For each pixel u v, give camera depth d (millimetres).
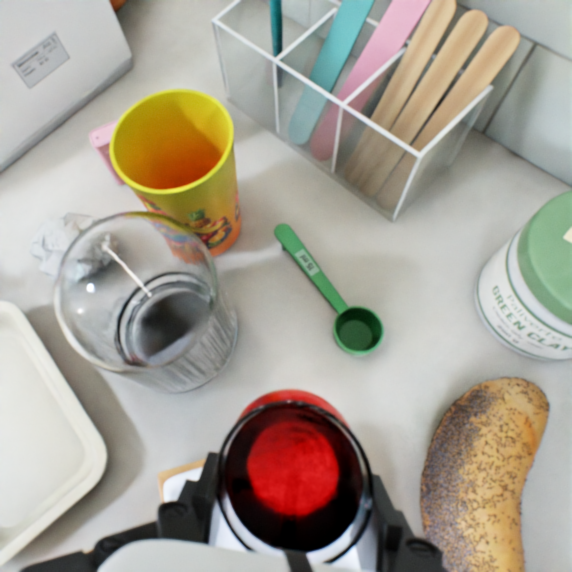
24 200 456
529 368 332
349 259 383
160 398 362
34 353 386
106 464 330
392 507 161
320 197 409
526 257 272
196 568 114
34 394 376
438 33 324
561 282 260
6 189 464
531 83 341
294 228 401
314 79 395
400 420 331
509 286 296
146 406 362
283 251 394
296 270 386
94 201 443
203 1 526
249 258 397
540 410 294
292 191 415
